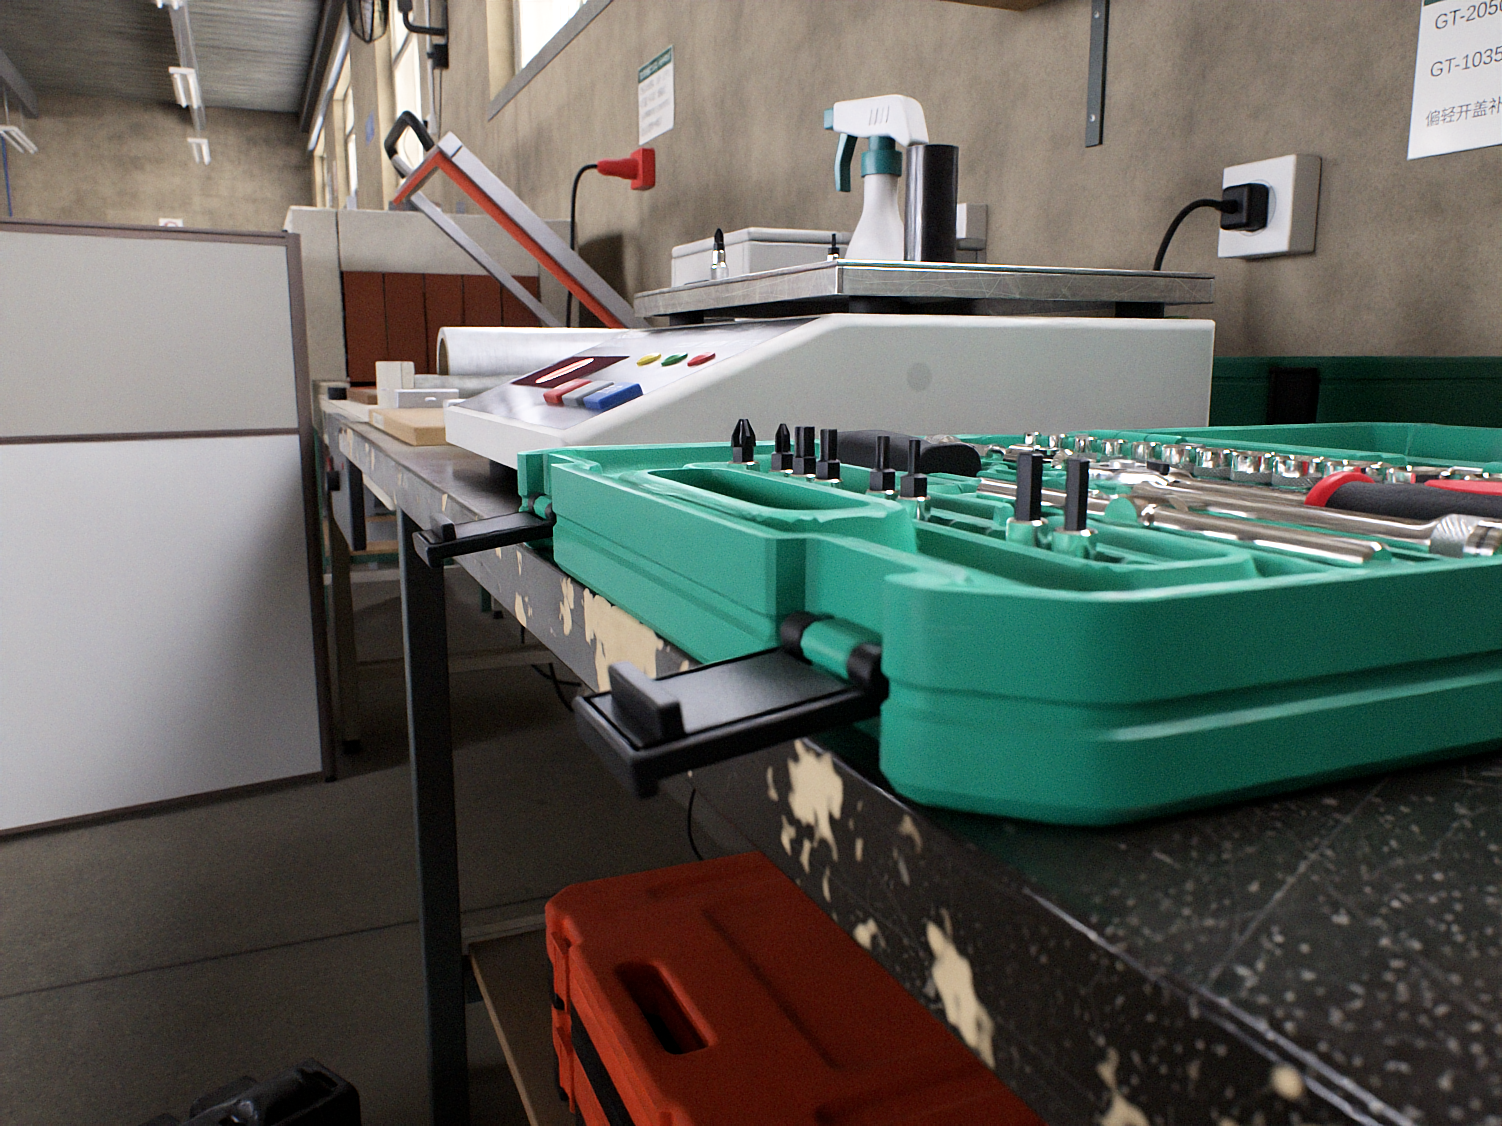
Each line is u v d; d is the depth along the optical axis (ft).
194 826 7.121
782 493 0.951
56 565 6.790
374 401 6.300
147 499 6.998
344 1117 3.935
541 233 6.495
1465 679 0.578
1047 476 1.174
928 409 1.717
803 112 6.461
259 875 6.444
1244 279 3.708
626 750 0.525
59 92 42.345
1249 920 0.428
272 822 7.182
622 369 1.918
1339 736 0.545
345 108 34.692
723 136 7.529
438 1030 4.151
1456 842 0.497
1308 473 1.037
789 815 0.668
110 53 37.000
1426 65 3.082
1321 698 0.541
